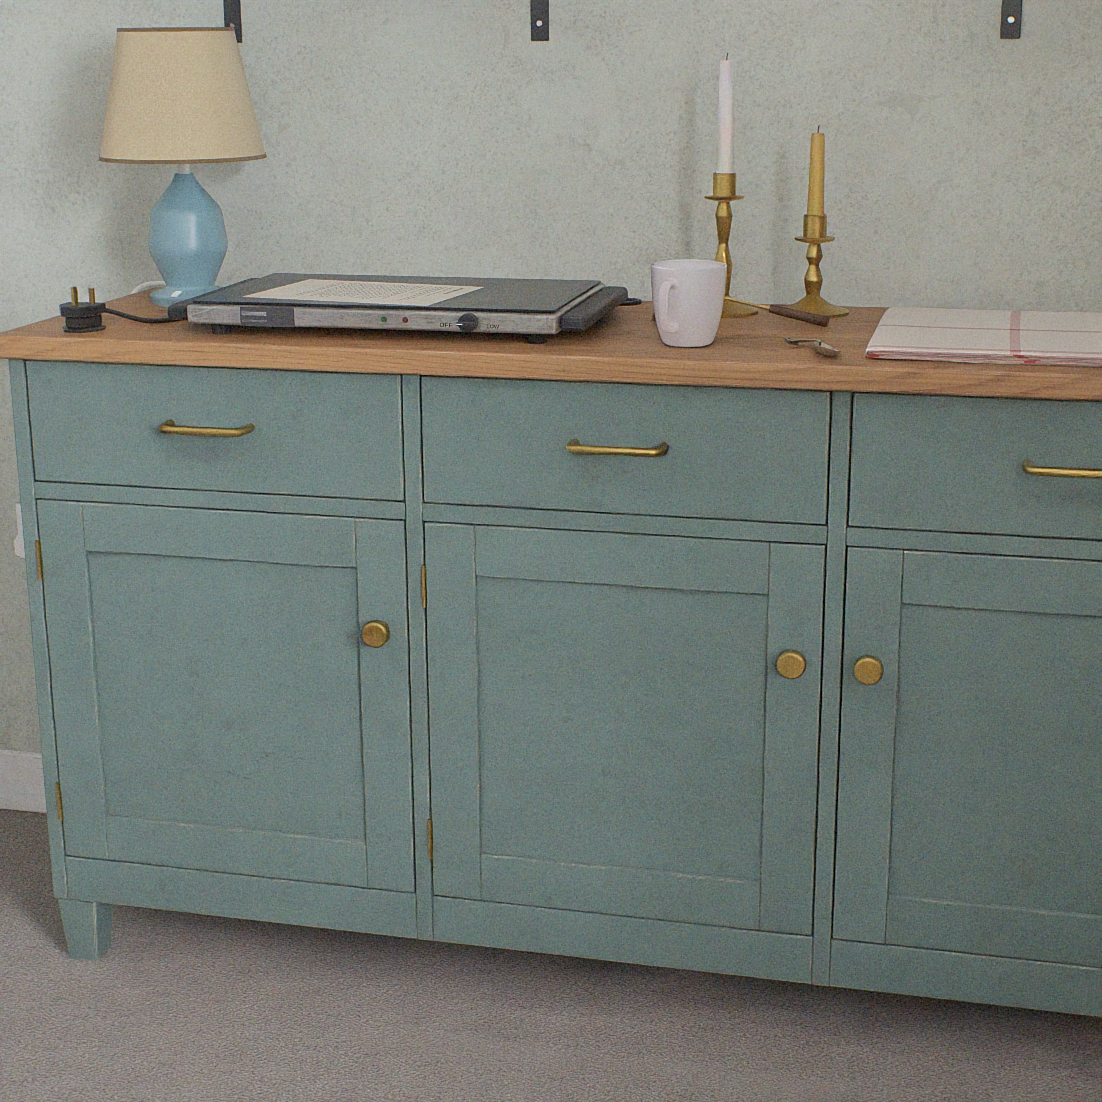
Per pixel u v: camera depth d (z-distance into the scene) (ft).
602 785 7.093
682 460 6.657
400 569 7.039
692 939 7.149
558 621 6.961
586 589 6.901
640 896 7.151
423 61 7.973
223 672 7.369
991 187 7.538
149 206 8.456
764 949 7.085
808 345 6.772
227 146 7.585
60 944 8.053
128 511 7.259
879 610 6.624
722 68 7.300
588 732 7.050
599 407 6.681
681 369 6.504
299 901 7.537
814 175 7.363
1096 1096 6.854
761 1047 7.200
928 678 6.669
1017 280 7.608
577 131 7.890
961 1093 6.879
